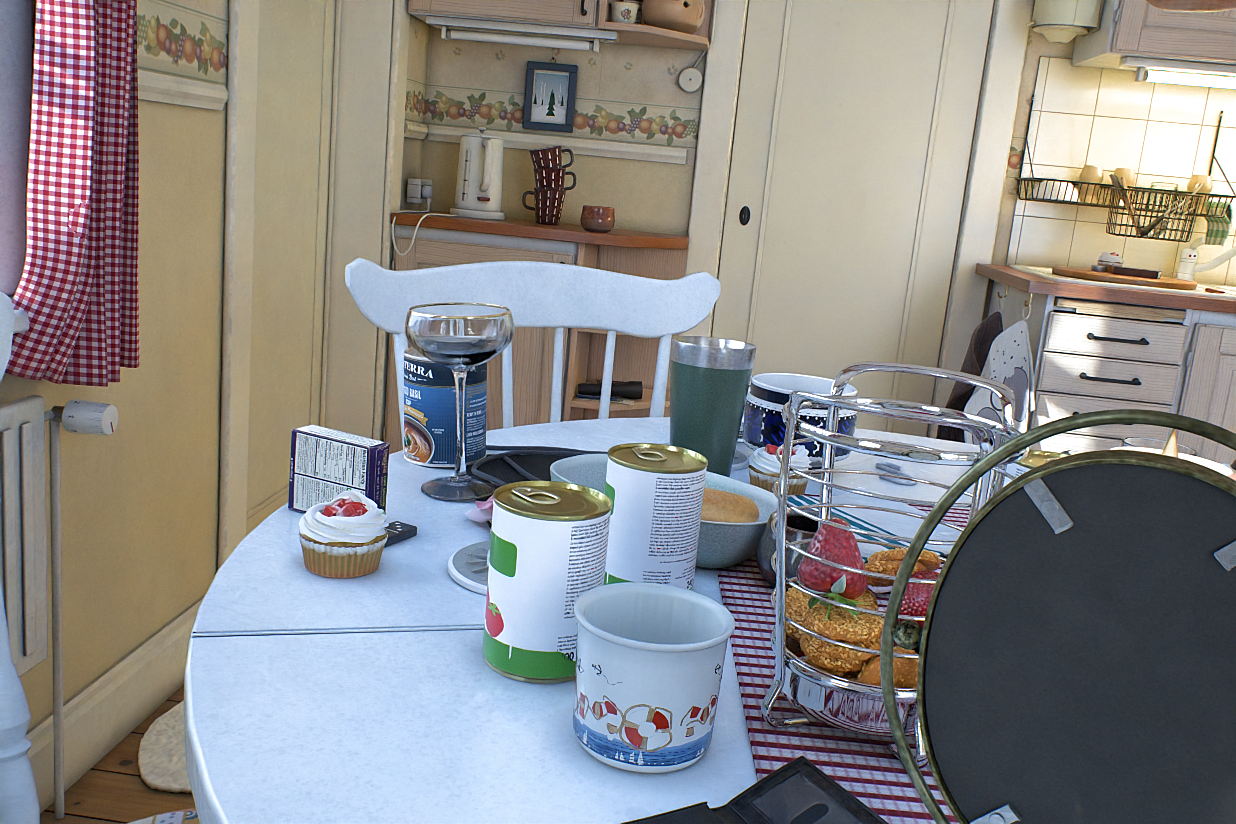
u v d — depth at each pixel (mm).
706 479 1033
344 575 823
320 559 819
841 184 3344
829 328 3432
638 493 799
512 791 566
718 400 1123
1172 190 3032
